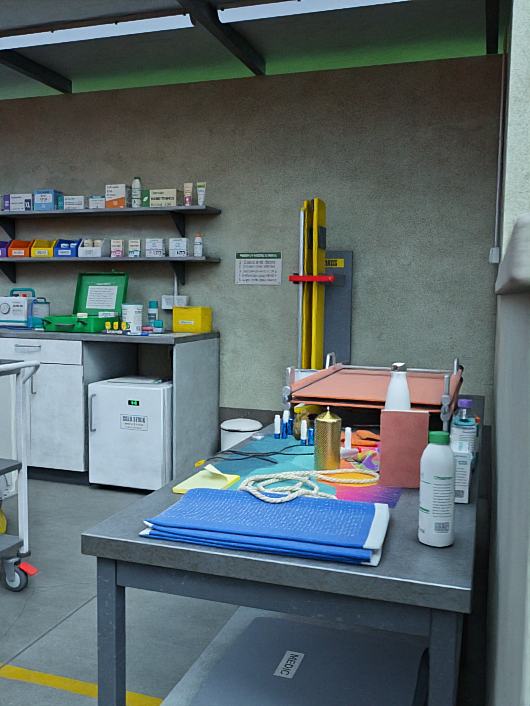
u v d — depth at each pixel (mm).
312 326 3778
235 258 4241
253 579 1150
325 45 3805
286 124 4071
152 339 3726
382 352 3999
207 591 1207
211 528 1222
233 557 1159
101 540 1240
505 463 1021
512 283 443
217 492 1425
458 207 3800
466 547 1209
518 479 620
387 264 3949
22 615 2406
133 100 4375
